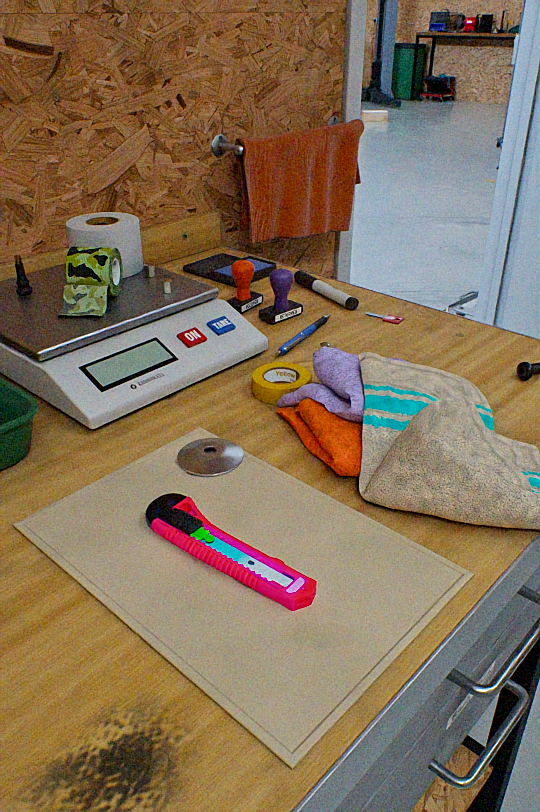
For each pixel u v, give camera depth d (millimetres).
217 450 612
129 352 719
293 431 661
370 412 586
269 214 1180
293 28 1159
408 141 7522
